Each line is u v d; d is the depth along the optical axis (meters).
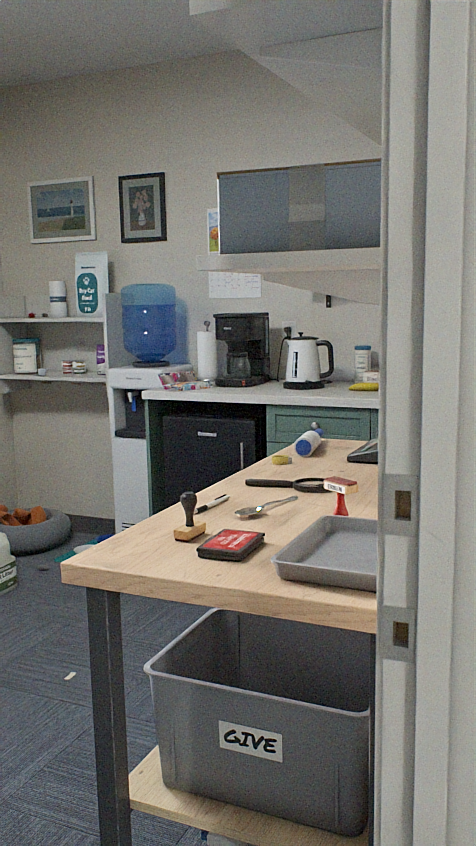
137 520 3.790
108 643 1.218
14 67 3.778
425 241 0.736
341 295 1.125
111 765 1.255
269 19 1.004
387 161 0.744
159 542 1.295
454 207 0.710
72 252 4.120
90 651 1.235
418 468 0.775
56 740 2.319
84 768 2.177
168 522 1.410
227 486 1.671
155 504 3.503
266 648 1.510
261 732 1.222
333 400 3.018
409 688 0.817
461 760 0.806
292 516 1.433
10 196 4.226
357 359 3.457
